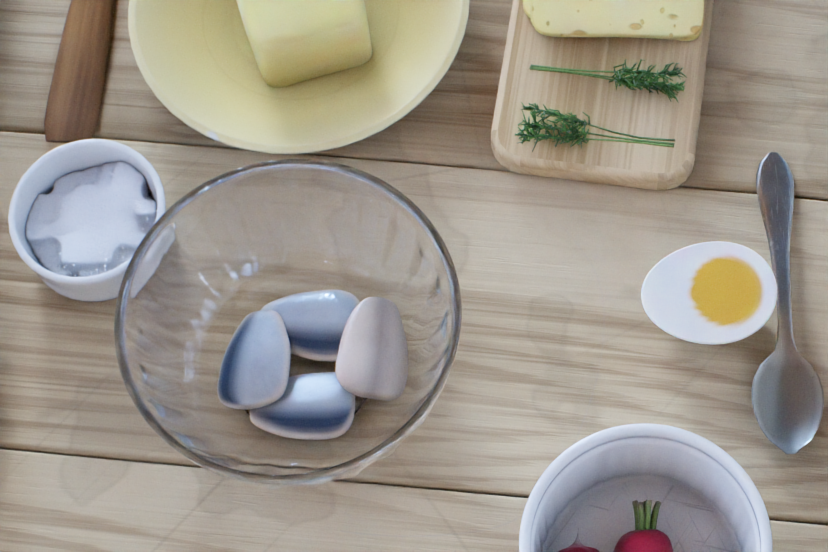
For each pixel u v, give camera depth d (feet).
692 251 2.610
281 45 2.633
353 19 2.646
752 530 2.443
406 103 2.679
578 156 2.691
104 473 2.555
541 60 2.739
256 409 2.545
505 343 2.638
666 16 2.739
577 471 2.470
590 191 2.718
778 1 2.833
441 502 2.561
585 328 2.650
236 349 2.564
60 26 2.774
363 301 2.579
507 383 2.620
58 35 2.769
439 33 2.728
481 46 2.788
